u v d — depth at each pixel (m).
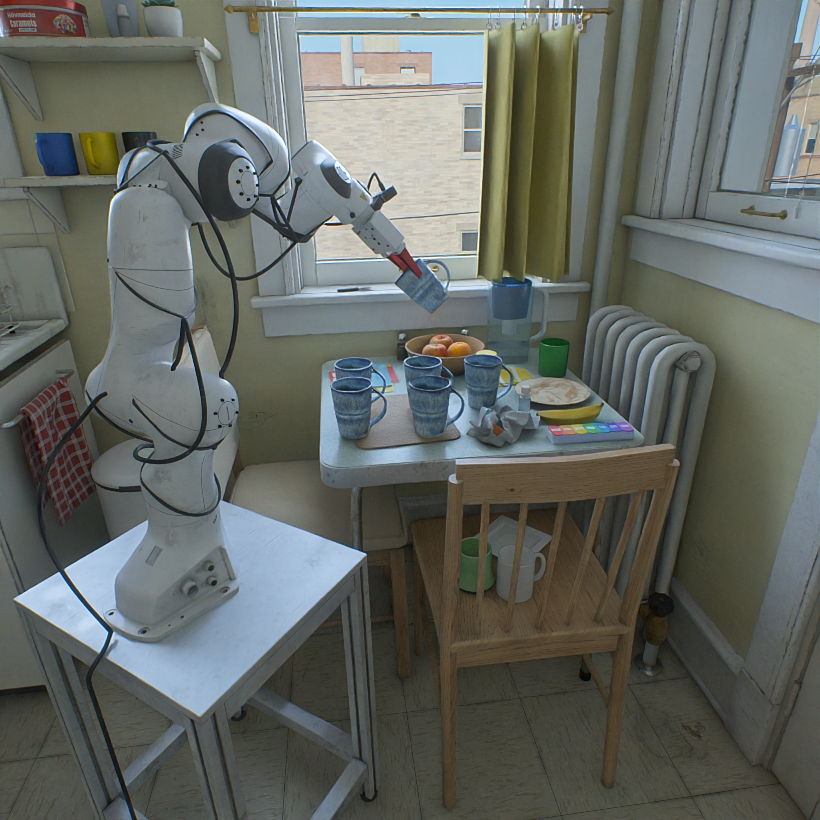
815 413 1.147
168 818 1.291
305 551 1.074
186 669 0.832
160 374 0.834
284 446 1.970
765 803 1.295
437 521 1.522
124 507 1.531
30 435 1.411
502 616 1.207
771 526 1.289
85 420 1.775
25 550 1.403
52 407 1.462
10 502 1.354
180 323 0.824
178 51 1.345
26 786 1.363
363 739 1.224
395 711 1.527
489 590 1.280
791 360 1.199
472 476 0.944
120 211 0.766
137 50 1.321
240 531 1.135
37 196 1.441
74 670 1.055
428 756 1.411
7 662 1.445
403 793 1.331
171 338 0.840
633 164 1.740
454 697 1.191
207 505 0.932
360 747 1.254
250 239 1.690
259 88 1.523
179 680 0.815
